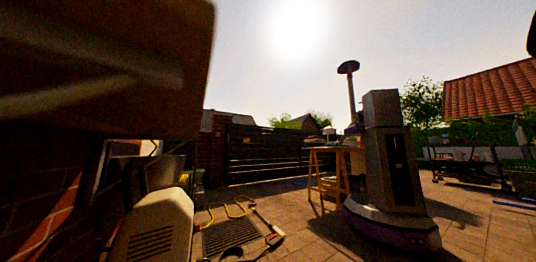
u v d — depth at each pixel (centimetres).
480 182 298.3
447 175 297.0
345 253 92.9
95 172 64.6
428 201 190.5
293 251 94.6
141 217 54.1
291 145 370.7
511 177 213.0
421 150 585.4
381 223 98.4
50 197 50.3
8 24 10.1
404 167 100.1
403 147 102.2
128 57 12.7
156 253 55.1
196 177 171.5
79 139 58.1
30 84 20.9
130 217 52.8
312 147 196.3
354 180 180.7
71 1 9.7
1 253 42.1
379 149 103.6
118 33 11.9
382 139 104.5
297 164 373.2
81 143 59.1
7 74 18.6
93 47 11.7
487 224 138.0
